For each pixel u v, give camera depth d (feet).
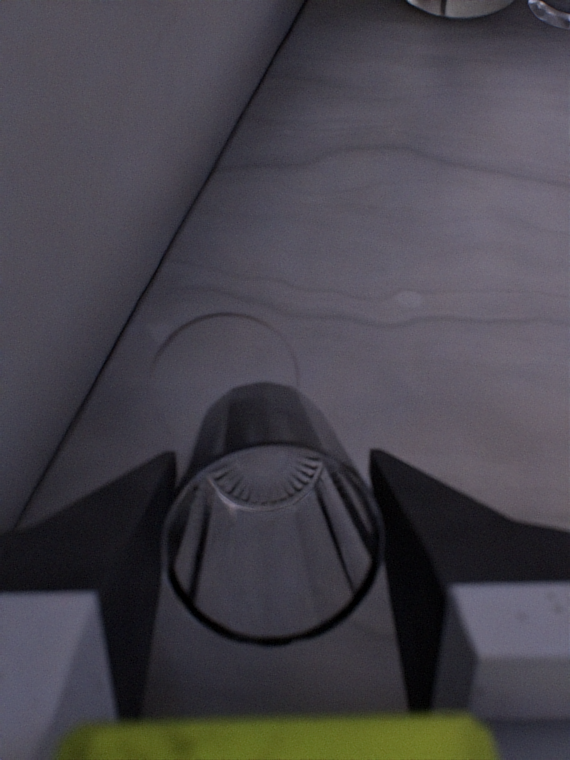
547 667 0.221
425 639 0.291
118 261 0.727
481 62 0.983
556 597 0.246
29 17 0.460
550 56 0.988
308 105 0.948
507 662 0.220
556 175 0.892
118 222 0.695
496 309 0.804
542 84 0.964
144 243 0.777
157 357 0.777
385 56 0.989
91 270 0.673
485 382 0.763
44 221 0.563
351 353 0.779
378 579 0.670
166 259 0.837
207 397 0.756
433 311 0.803
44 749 0.191
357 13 1.030
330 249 0.842
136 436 0.736
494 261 0.833
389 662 0.638
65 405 0.721
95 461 0.724
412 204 0.872
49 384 0.670
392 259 0.835
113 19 0.560
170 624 0.653
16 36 0.454
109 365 0.774
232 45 0.830
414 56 0.989
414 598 0.313
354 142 0.918
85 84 0.552
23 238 0.542
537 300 0.809
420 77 0.971
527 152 0.909
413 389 0.759
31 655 0.219
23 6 0.451
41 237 0.566
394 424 0.741
